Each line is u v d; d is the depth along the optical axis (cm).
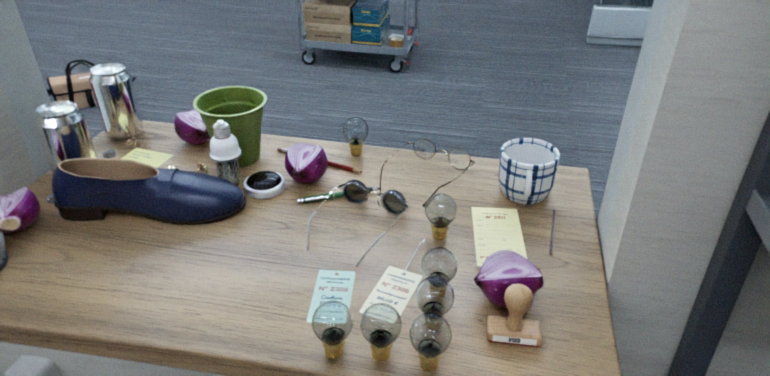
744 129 64.8
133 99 108.6
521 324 69.3
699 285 76.1
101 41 438.3
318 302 75.4
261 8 513.8
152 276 79.7
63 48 424.8
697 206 70.5
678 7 62.9
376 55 424.2
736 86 62.6
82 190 87.2
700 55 61.7
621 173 78.8
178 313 74.0
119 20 478.6
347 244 85.3
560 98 363.7
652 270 76.4
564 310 74.8
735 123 64.6
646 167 69.2
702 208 70.5
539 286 72.9
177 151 107.6
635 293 78.8
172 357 70.0
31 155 98.4
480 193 96.7
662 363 84.1
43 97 99.5
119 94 105.9
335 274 79.9
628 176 74.7
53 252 83.9
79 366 113.2
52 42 434.1
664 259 75.2
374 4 392.6
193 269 80.8
